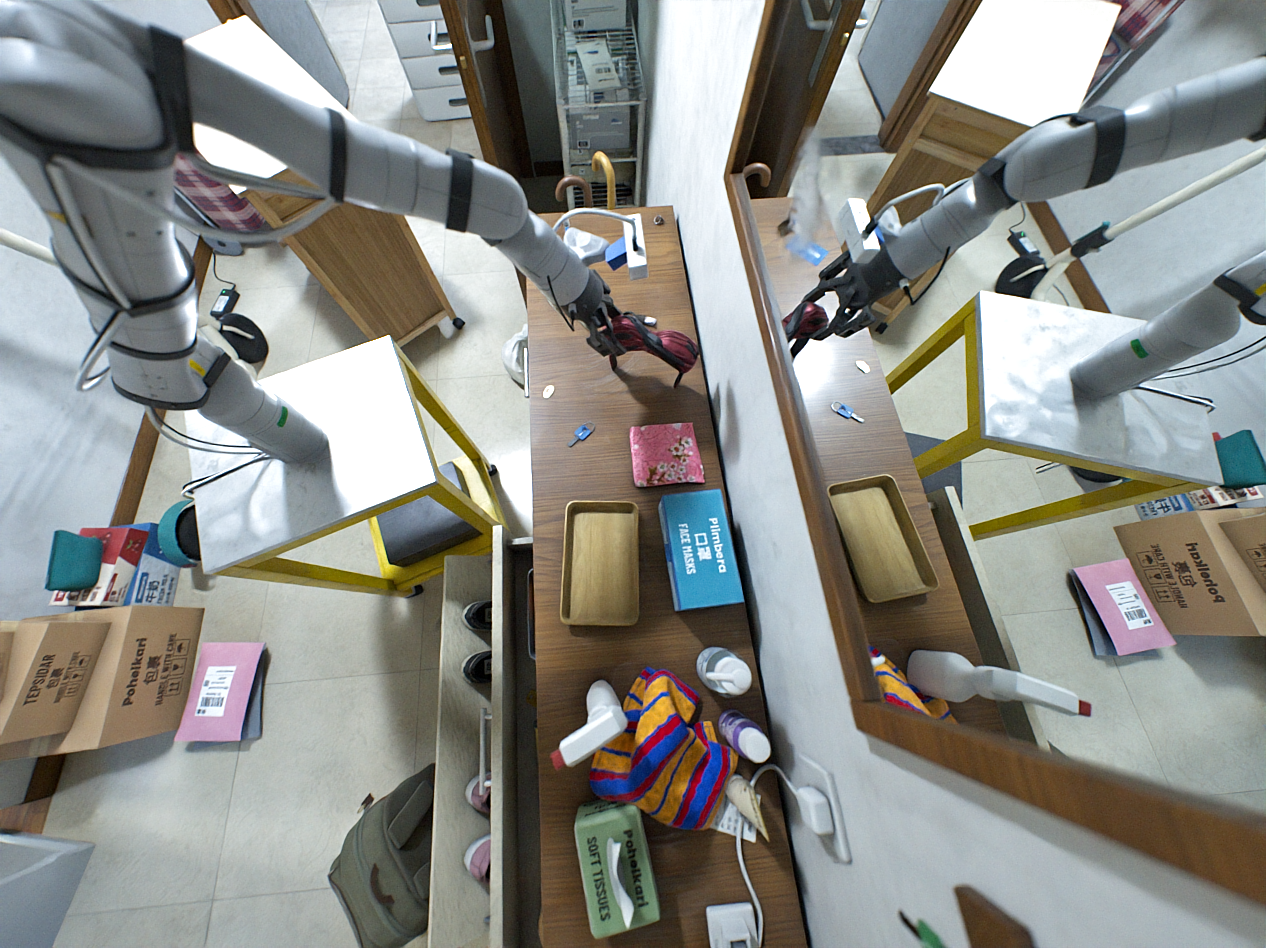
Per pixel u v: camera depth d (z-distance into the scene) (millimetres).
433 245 2210
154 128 303
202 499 843
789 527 562
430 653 1562
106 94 277
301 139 373
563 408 862
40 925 1260
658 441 822
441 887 846
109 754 1462
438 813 881
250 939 1298
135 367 526
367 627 1593
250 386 696
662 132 1161
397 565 1400
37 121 267
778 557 607
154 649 1425
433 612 1610
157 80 313
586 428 843
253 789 1426
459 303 2086
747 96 536
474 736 965
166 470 1805
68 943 1298
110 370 569
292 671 1545
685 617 728
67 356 1562
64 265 394
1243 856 155
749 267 577
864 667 402
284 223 1276
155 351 500
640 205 1598
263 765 1449
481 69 1301
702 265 874
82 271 386
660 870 614
